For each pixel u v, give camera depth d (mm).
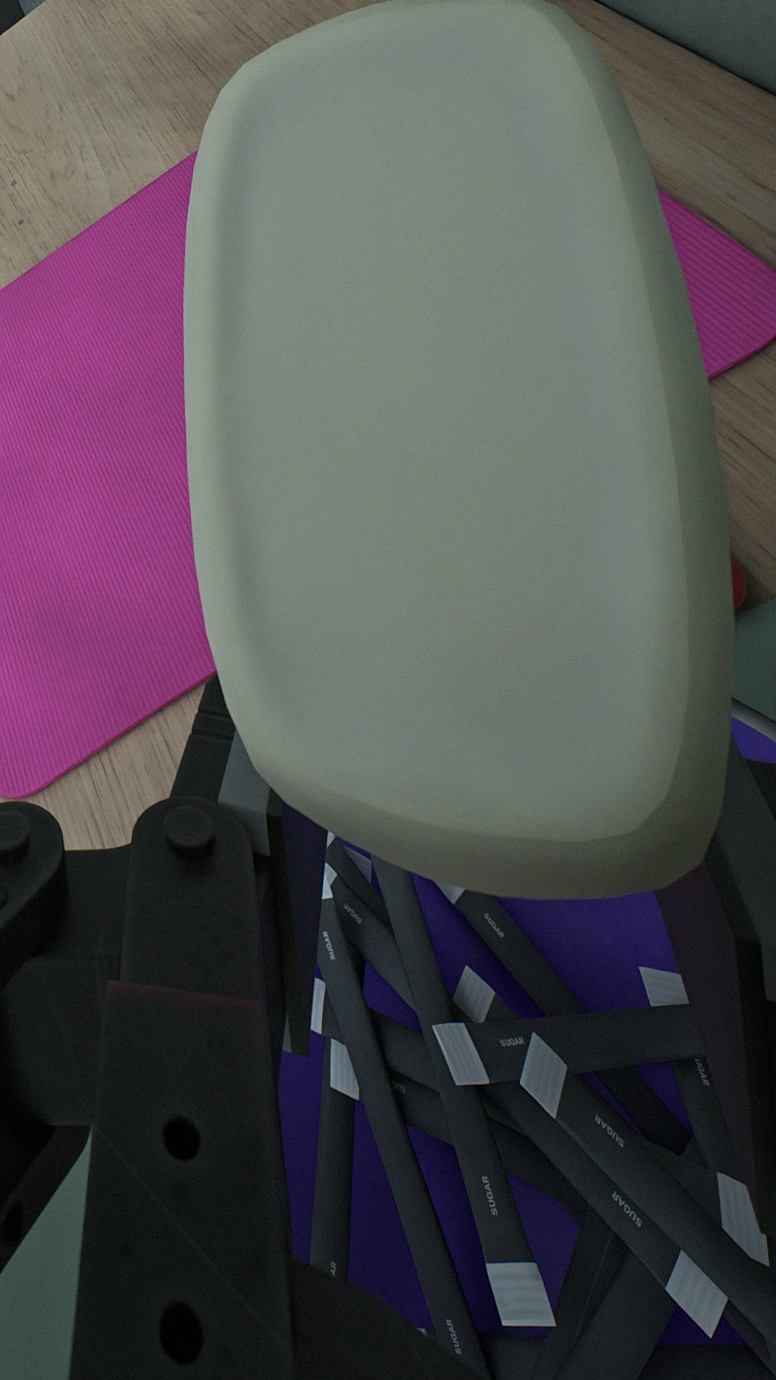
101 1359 52
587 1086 265
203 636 421
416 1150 298
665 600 67
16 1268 343
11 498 510
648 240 73
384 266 82
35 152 674
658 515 68
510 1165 270
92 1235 57
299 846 102
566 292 75
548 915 310
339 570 78
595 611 69
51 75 717
